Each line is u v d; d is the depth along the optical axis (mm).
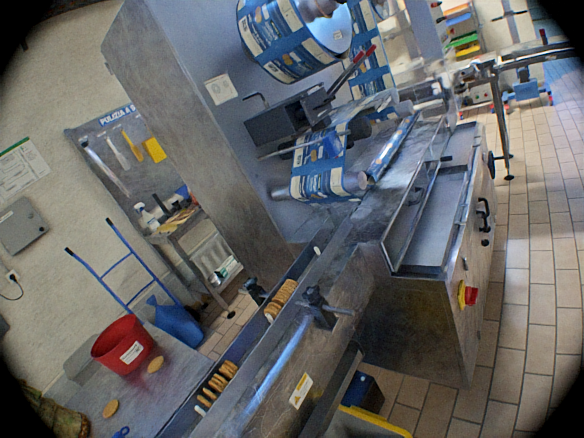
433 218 1024
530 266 1426
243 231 1129
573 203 1596
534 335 1132
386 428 715
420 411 1121
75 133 1925
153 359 763
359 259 807
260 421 512
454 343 850
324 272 767
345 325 737
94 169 2019
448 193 1109
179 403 596
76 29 1934
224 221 1163
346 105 1028
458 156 1317
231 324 2215
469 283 955
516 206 1845
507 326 1235
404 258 923
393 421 1137
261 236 1078
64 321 1835
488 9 3087
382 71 1080
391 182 1027
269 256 1139
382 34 3984
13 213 1568
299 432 588
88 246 2000
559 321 1113
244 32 758
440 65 3827
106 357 720
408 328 932
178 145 1004
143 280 2287
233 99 869
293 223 1038
